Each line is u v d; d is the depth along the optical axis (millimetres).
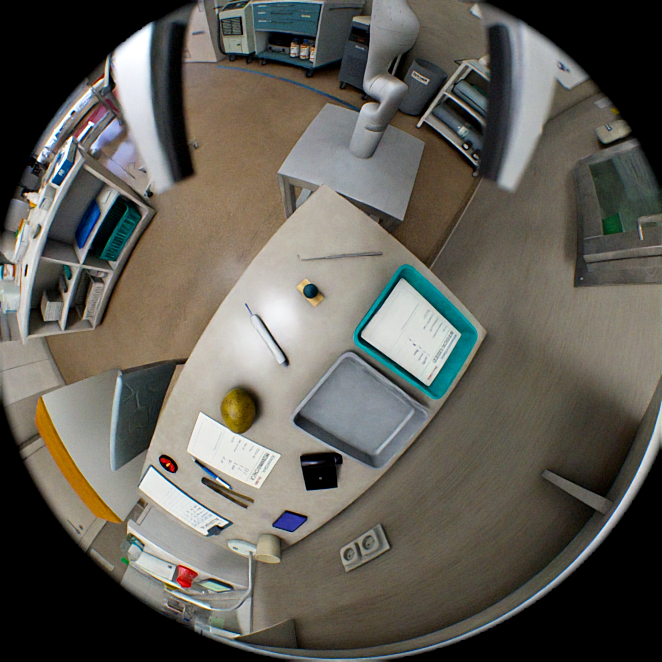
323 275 415
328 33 555
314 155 582
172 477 365
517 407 291
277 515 415
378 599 134
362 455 420
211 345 385
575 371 206
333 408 424
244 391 370
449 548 175
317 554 346
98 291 762
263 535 400
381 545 265
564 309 287
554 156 439
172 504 356
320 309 416
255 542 405
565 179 362
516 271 502
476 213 1014
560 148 392
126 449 317
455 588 86
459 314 416
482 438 318
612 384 115
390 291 434
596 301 203
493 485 222
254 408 370
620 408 80
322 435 398
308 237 407
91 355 878
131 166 866
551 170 455
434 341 446
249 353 398
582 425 141
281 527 407
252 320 381
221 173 1026
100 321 891
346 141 595
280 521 406
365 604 130
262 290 398
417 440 469
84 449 345
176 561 218
